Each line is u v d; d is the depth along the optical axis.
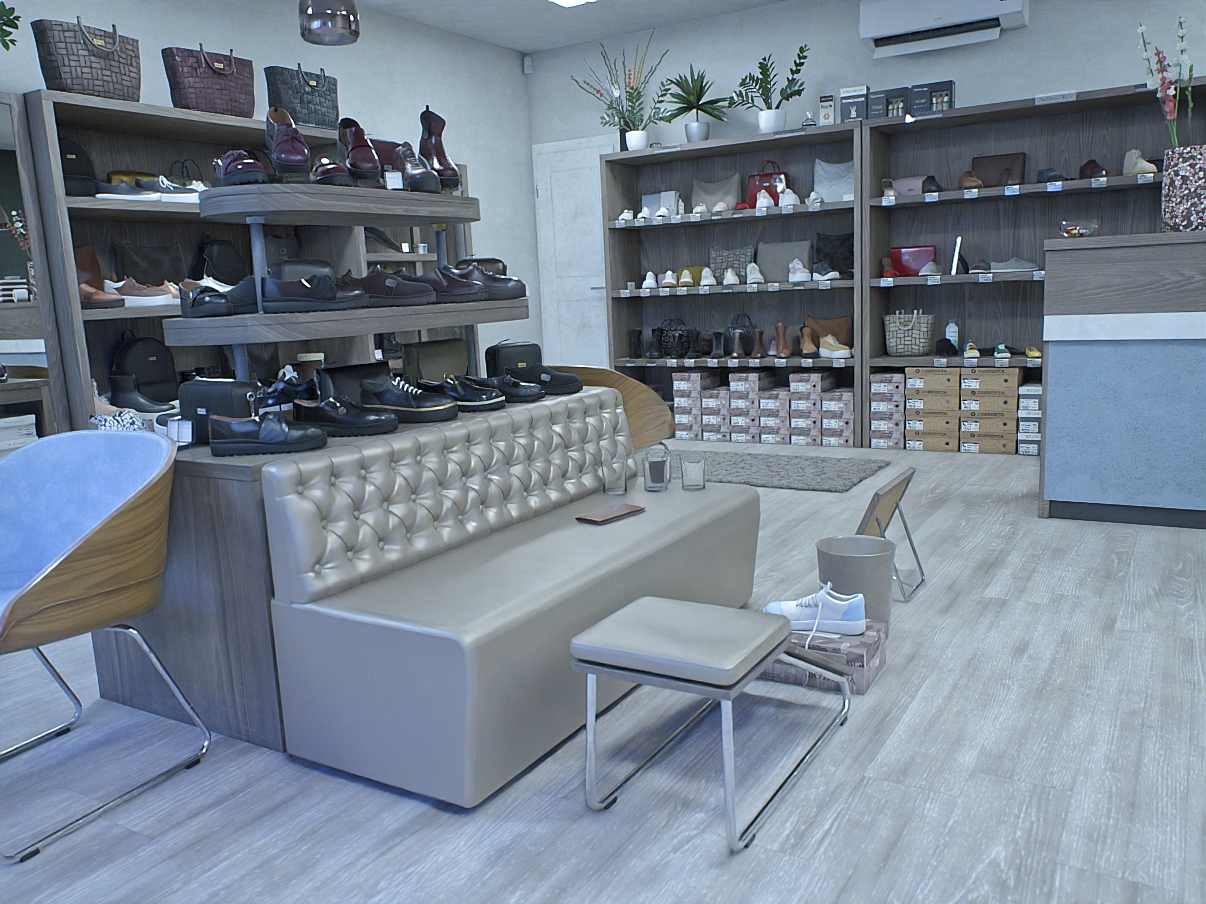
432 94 6.261
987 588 3.189
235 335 2.370
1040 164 5.458
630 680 1.792
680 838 1.846
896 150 5.844
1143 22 5.119
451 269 3.074
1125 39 5.174
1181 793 1.916
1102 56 5.241
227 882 1.778
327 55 5.508
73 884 1.795
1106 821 1.833
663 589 2.531
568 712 2.207
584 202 7.019
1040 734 2.184
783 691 2.477
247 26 5.046
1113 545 3.599
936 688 2.450
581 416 3.012
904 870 1.714
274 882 1.771
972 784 1.987
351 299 2.522
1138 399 3.770
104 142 4.396
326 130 4.876
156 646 2.466
